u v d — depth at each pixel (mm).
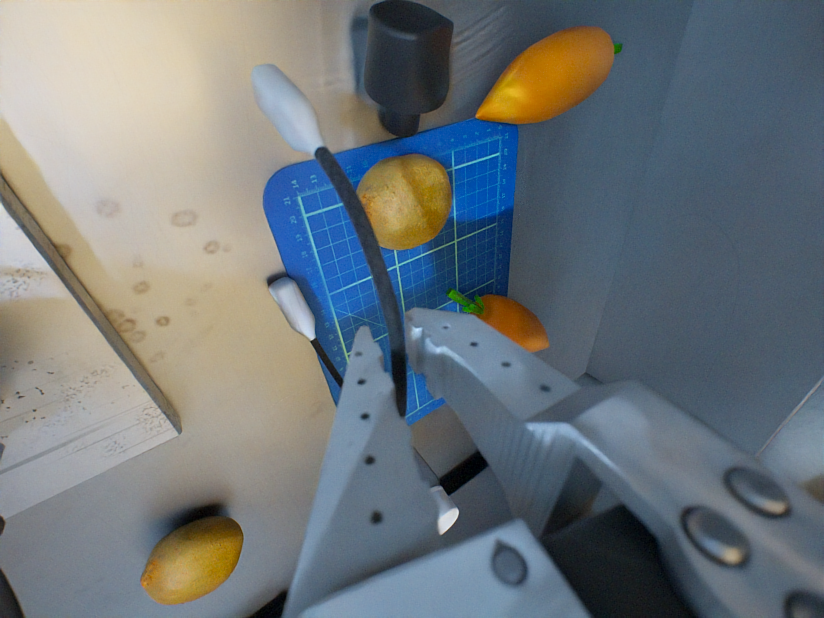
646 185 372
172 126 143
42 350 141
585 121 281
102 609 234
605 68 209
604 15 243
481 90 216
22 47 114
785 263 306
